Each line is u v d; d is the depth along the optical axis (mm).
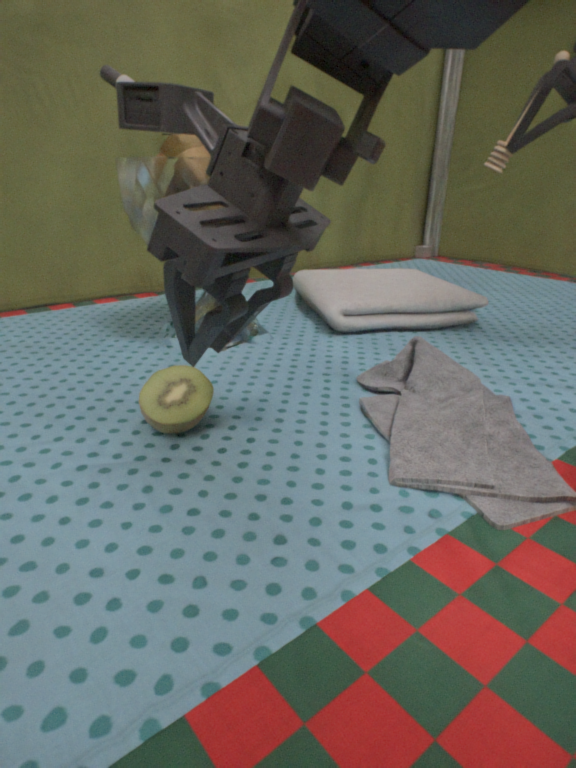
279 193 280
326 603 242
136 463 356
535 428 414
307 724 190
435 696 201
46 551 273
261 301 351
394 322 647
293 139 246
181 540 282
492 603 245
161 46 759
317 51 240
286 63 906
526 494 315
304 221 336
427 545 281
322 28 225
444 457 344
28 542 279
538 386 497
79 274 789
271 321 703
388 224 1206
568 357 579
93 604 240
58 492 323
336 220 1095
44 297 779
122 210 808
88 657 214
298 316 730
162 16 747
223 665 211
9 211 709
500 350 599
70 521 296
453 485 323
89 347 589
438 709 196
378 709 195
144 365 537
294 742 184
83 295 803
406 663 214
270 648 219
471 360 565
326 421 421
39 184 722
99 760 177
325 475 345
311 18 221
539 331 675
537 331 675
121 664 211
